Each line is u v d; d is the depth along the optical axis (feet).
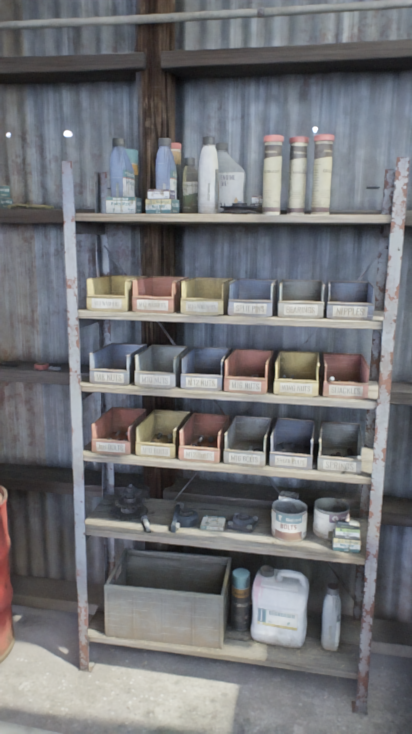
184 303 6.043
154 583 7.697
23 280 7.829
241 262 7.262
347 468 6.066
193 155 7.123
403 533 7.623
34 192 7.547
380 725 6.376
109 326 7.177
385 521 7.069
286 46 6.210
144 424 6.684
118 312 6.148
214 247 7.309
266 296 6.553
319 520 6.570
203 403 7.698
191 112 7.014
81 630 6.985
